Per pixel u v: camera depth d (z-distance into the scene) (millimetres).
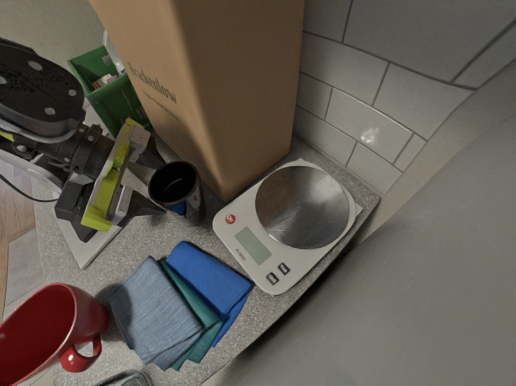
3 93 120
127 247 350
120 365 244
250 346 566
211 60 181
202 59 174
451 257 80
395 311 90
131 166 457
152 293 279
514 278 54
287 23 207
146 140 291
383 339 80
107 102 393
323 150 432
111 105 404
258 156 360
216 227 333
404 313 81
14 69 126
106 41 482
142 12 157
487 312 52
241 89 234
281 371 157
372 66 238
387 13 187
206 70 185
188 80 183
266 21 188
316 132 414
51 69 140
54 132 150
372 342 85
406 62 202
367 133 318
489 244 67
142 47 213
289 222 323
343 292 229
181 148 388
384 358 69
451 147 219
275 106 302
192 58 166
